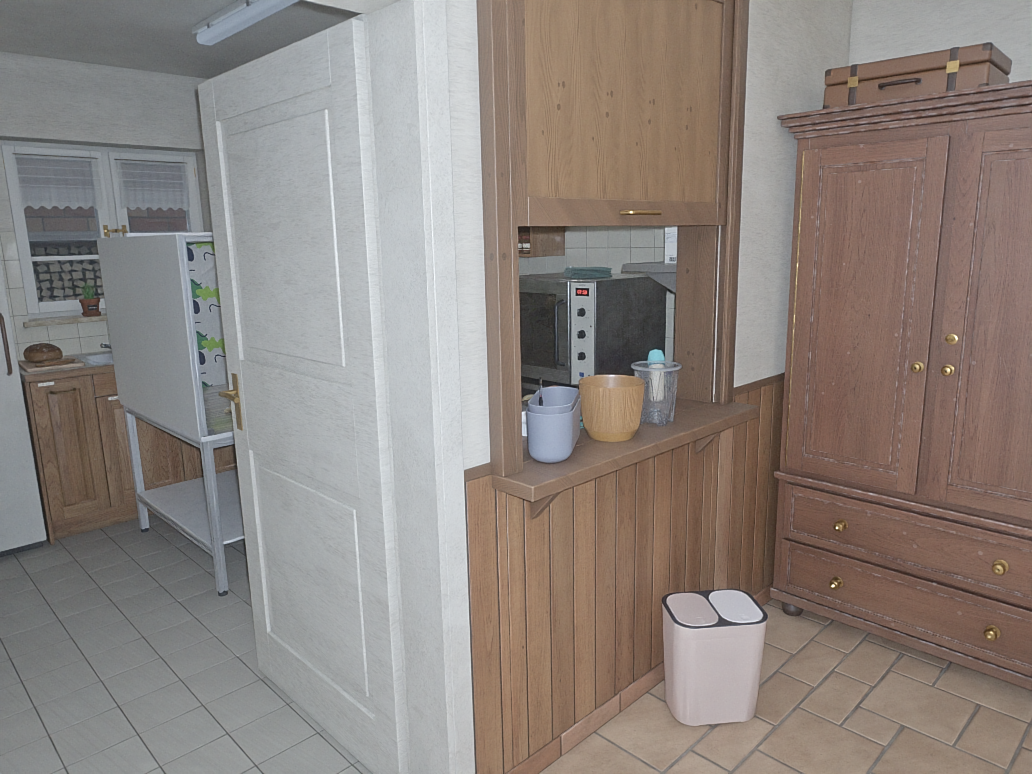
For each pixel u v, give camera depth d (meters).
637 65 1.955
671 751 2.169
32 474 3.616
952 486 2.363
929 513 2.426
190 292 2.905
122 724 2.344
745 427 2.693
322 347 1.924
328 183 1.775
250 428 2.333
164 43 3.731
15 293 3.995
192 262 3.945
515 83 1.648
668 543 2.421
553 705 2.097
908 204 2.327
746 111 2.418
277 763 2.153
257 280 2.141
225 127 2.149
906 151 2.306
